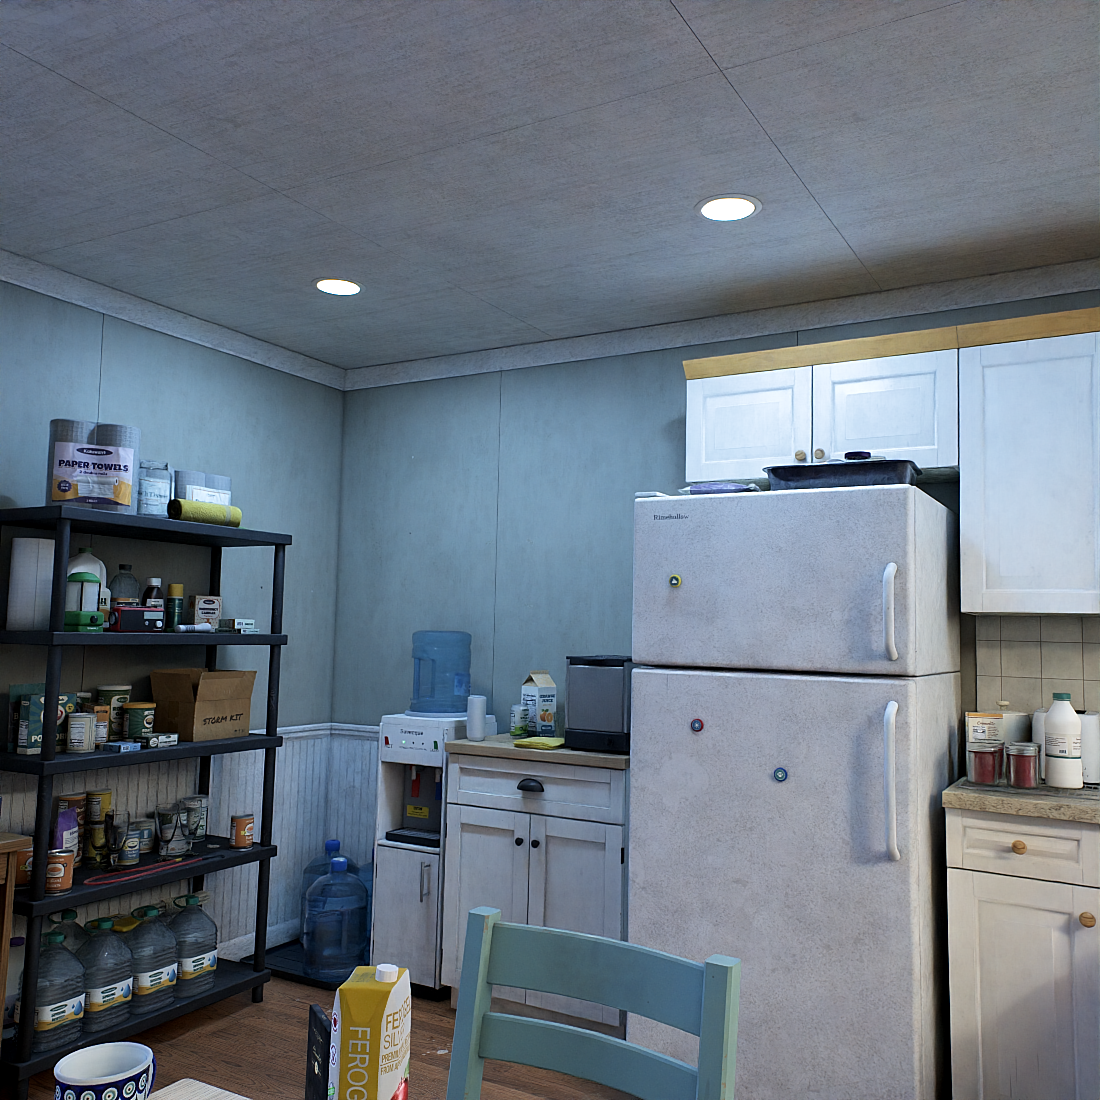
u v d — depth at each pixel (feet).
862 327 11.126
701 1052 3.730
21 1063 9.184
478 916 4.352
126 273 10.878
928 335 9.699
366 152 7.971
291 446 13.933
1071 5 6.028
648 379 12.384
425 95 7.110
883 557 8.305
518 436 13.273
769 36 6.343
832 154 7.843
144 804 11.786
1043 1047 7.997
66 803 10.568
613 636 12.341
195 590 12.482
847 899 8.236
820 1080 8.237
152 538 11.532
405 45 6.521
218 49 6.638
